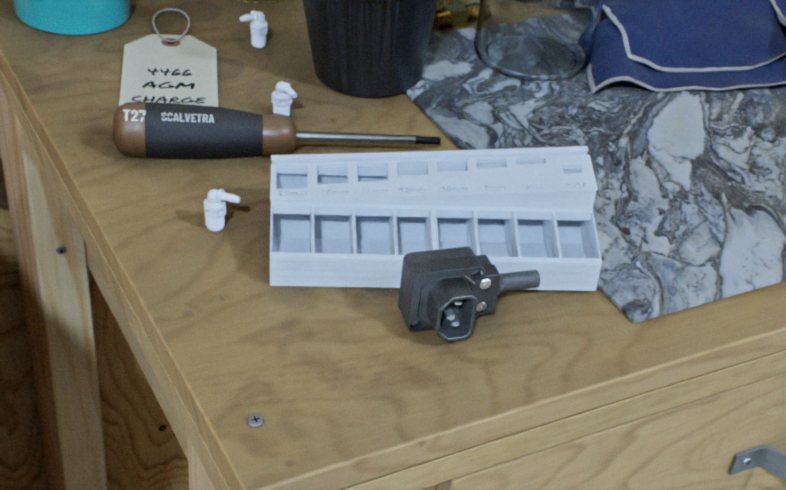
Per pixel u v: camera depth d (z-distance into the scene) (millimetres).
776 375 676
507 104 802
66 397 1035
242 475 519
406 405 564
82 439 1073
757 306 653
